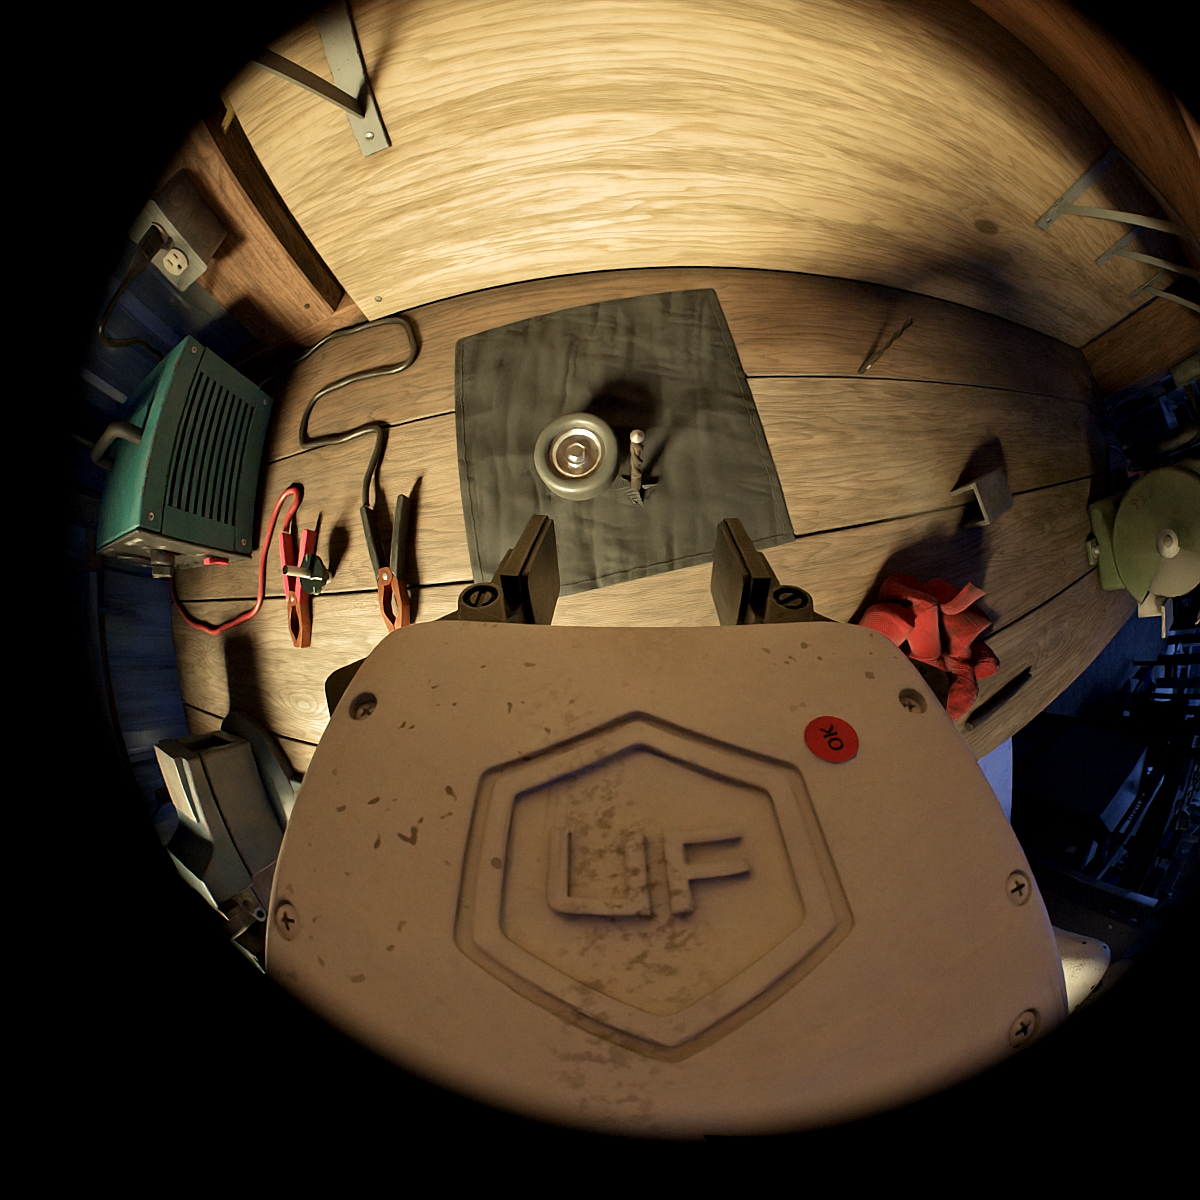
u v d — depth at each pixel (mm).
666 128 188
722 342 339
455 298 311
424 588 251
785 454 323
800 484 319
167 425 87
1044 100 87
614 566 280
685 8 86
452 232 231
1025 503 369
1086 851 357
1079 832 422
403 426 275
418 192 176
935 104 142
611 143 194
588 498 262
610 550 282
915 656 253
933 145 186
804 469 323
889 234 310
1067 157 134
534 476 285
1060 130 108
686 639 59
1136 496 257
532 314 318
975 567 333
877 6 67
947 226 285
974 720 286
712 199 267
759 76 144
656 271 351
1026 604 337
